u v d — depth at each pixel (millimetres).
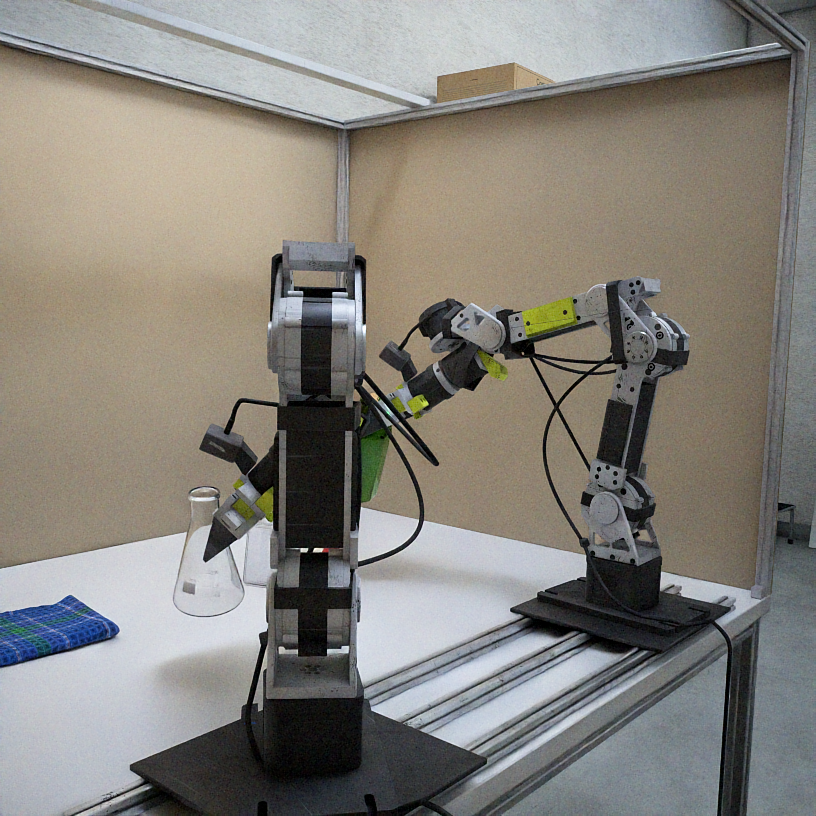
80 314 1523
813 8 5097
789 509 5133
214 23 2471
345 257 767
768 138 1375
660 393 1519
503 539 1737
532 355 1348
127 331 1595
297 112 1833
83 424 1545
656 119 1490
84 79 1490
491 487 1764
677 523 1514
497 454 1749
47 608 1210
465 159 1752
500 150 1697
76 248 1506
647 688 1083
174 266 1658
